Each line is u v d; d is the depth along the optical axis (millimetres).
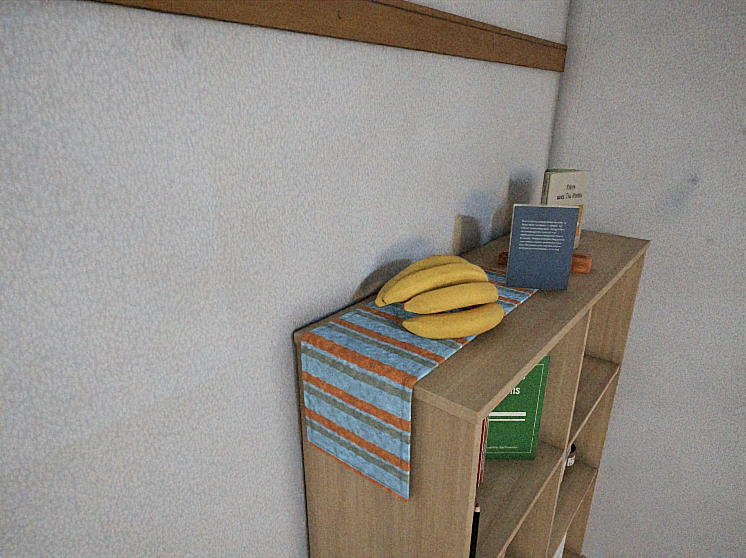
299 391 730
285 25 564
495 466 921
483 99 991
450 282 681
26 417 450
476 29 893
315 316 737
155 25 460
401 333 680
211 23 503
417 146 845
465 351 639
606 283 886
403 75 770
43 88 403
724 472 1300
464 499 567
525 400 889
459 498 572
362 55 688
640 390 1383
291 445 762
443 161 924
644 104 1183
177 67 486
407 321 665
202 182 537
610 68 1208
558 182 1015
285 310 683
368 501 693
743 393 1219
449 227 1002
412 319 666
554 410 953
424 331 651
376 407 604
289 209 646
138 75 459
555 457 945
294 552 835
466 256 1040
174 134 499
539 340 670
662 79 1146
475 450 541
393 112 772
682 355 1286
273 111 590
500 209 1183
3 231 403
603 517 1575
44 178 418
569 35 1247
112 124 451
